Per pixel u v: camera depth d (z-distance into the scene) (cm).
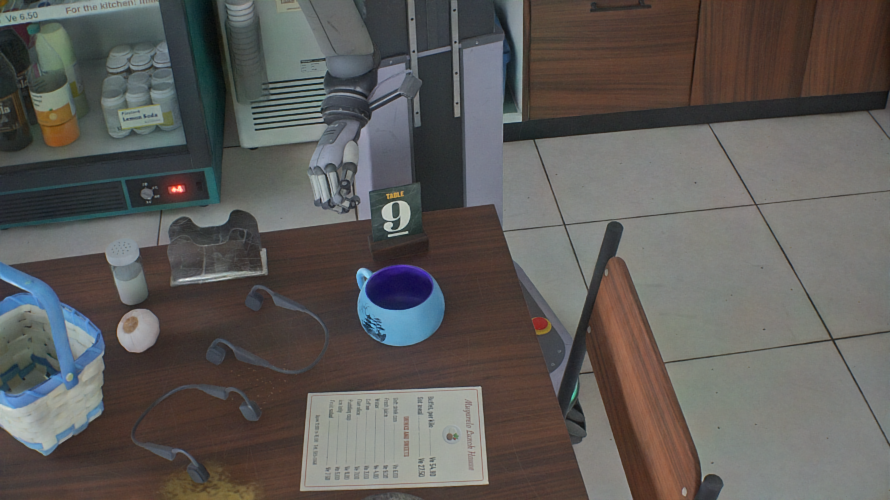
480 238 152.9
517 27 284.2
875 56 295.2
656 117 306.4
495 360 134.4
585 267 262.7
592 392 231.1
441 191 198.5
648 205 280.9
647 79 291.2
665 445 118.9
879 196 281.3
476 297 143.4
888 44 293.1
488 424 126.3
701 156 297.5
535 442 124.0
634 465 128.1
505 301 142.6
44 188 271.7
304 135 303.0
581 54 283.6
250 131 299.7
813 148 299.3
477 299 143.1
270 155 304.4
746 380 231.9
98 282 148.3
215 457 123.5
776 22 284.3
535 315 214.1
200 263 145.8
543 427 125.7
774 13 282.5
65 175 267.0
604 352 140.6
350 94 135.3
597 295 144.2
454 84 184.8
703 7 278.8
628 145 302.5
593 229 274.0
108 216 285.2
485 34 182.1
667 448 118.3
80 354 127.9
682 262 263.0
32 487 120.3
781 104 308.9
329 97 135.5
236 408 129.4
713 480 107.0
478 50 183.0
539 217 278.4
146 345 135.3
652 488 122.0
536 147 302.9
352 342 137.6
